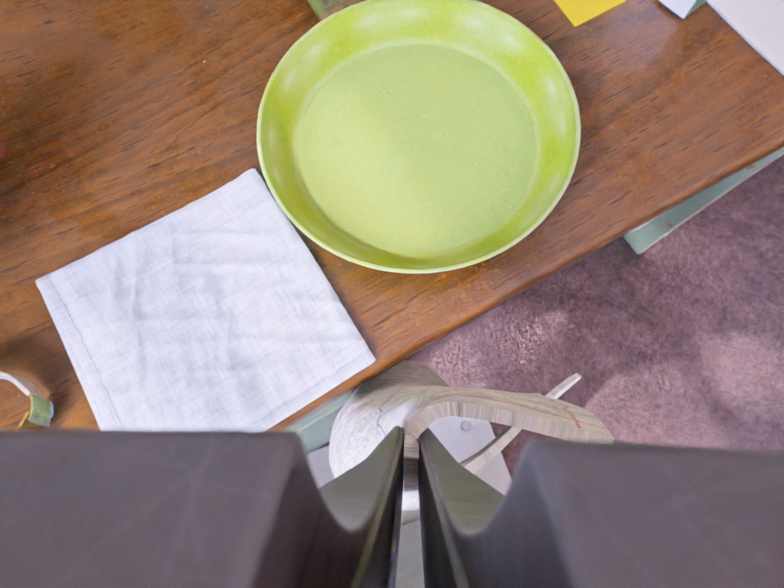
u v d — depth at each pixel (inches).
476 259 11.30
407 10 13.73
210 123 13.93
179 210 13.02
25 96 14.29
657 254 43.75
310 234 11.60
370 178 13.05
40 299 12.58
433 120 13.50
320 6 14.28
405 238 12.52
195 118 13.99
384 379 14.65
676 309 42.31
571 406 6.09
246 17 14.94
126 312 12.23
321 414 18.00
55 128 13.99
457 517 2.56
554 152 12.65
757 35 14.03
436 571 3.05
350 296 12.36
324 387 11.62
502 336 42.04
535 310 42.62
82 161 13.68
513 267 12.46
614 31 14.38
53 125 14.02
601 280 43.22
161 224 12.84
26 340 12.29
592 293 42.91
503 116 13.43
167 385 11.69
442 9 13.64
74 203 13.32
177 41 14.75
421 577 23.77
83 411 11.76
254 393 11.56
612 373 40.93
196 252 12.64
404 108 13.63
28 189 13.47
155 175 13.51
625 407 40.14
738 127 13.37
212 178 13.44
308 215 12.47
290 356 11.79
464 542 2.05
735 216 44.54
